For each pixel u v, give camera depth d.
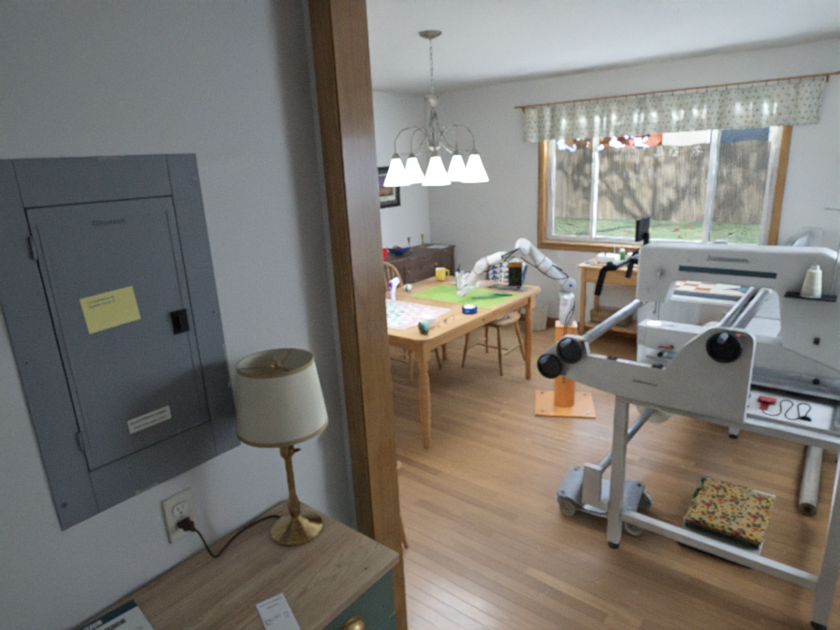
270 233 1.362
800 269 2.108
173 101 1.132
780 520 2.676
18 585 1.037
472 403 4.101
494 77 4.967
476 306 3.668
